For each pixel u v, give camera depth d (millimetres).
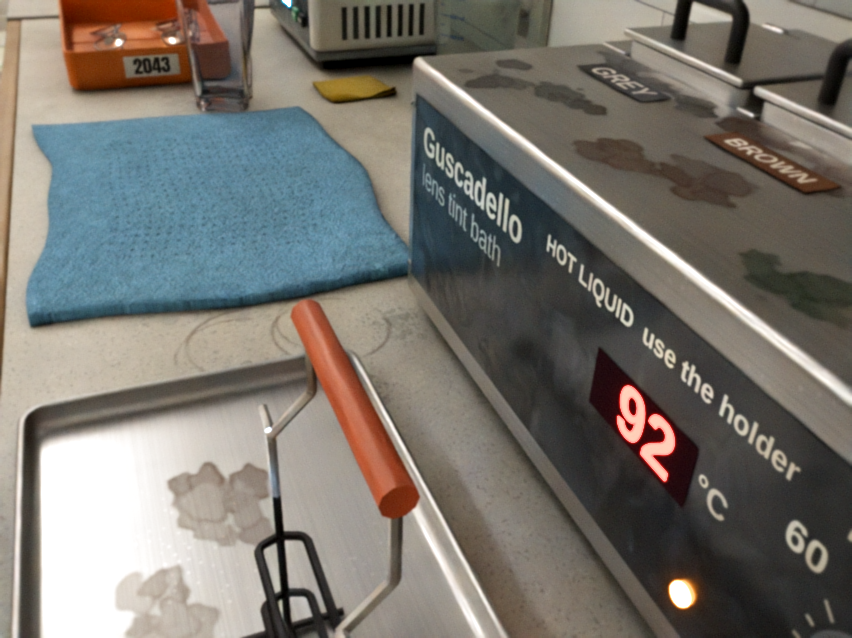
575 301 319
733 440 245
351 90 874
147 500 373
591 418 323
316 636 317
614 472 314
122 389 419
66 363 461
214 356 472
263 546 284
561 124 357
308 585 337
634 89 400
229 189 652
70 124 753
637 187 303
